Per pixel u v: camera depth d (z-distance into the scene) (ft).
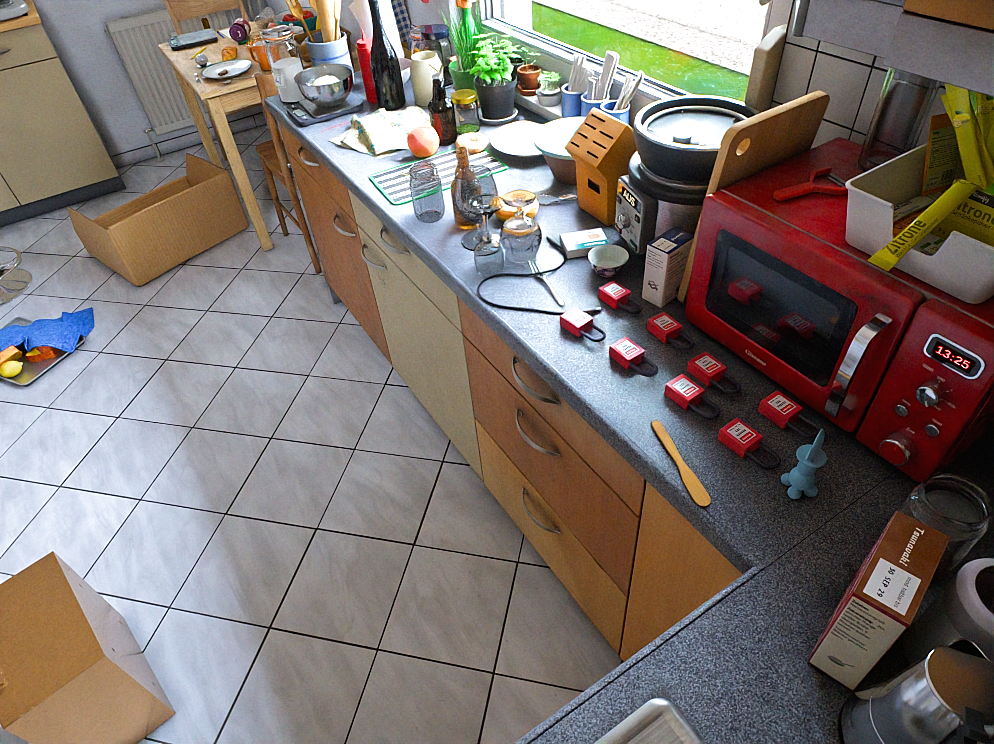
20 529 6.589
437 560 5.987
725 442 3.164
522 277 4.297
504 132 5.745
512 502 5.609
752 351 3.433
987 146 2.588
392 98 6.367
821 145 3.516
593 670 5.181
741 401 3.375
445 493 6.519
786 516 2.872
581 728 2.320
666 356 3.657
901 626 1.977
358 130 5.924
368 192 5.292
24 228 11.126
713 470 3.077
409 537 6.184
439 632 5.498
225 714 5.149
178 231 9.667
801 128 3.361
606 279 4.213
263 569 6.053
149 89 11.846
